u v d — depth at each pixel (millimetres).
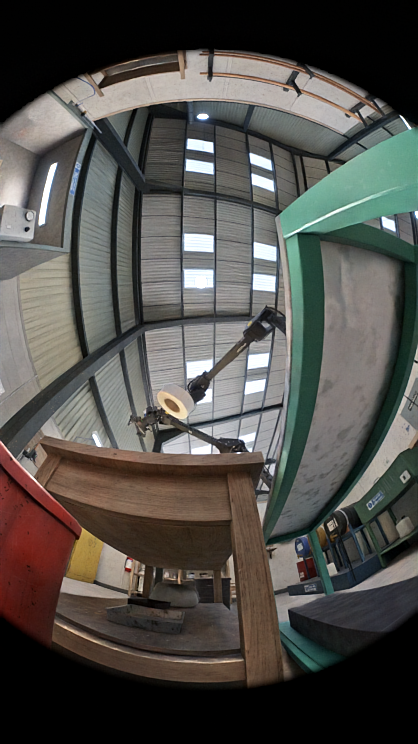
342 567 1025
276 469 367
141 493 427
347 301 215
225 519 367
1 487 57
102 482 438
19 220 528
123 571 1937
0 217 356
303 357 215
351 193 58
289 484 341
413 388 957
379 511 834
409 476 657
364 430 334
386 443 1370
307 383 231
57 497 370
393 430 1300
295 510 496
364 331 234
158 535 439
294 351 237
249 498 411
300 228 140
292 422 270
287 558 2260
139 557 760
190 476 495
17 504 64
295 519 548
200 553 582
